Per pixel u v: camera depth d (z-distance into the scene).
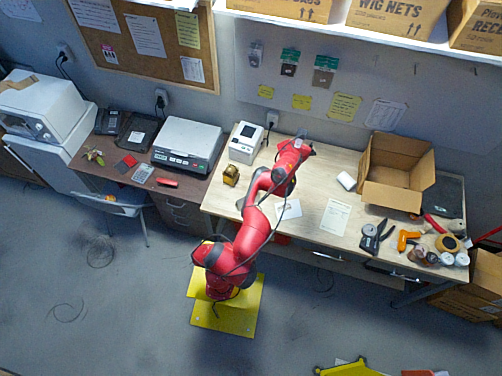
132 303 2.457
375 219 1.837
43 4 1.816
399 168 1.990
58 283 2.530
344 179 1.895
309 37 1.501
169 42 1.772
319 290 2.512
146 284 2.530
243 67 1.768
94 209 2.861
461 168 1.957
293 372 2.229
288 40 1.547
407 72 1.506
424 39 1.127
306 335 2.349
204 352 2.290
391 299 2.478
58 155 2.163
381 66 1.519
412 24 1.098
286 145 1.228
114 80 2.210
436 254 1.671
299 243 1.887
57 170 2.414
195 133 2.124
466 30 1.053
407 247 1.753
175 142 2.086
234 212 1.857
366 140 1.995
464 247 1.753
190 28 1.652
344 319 2.405
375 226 1.815
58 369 2.232
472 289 2.040
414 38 1.135
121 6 1.660
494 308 2.086
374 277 2.338
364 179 1.797
